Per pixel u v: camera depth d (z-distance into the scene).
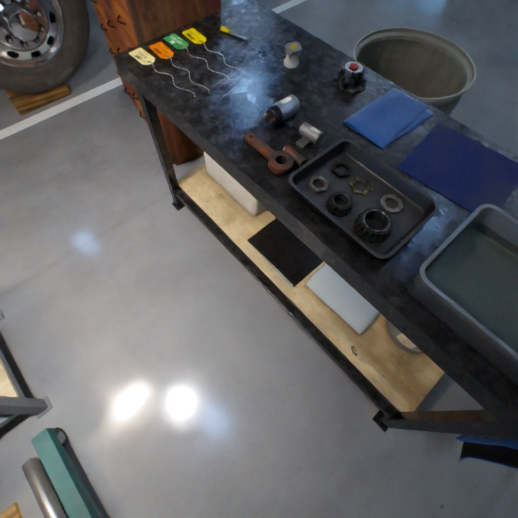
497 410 0.721
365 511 1.391
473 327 0.688
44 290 1.839
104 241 2.000
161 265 1.930
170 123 1.958
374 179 0.973
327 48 1.303
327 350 1.535
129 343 1.708
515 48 3.120
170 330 1.745
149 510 1.376
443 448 1.509
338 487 1.429
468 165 1.008
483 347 0.705
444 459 1.488
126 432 1.512
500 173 0.995
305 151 1.026
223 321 1.775
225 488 1.419
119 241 2.003
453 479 1.452
